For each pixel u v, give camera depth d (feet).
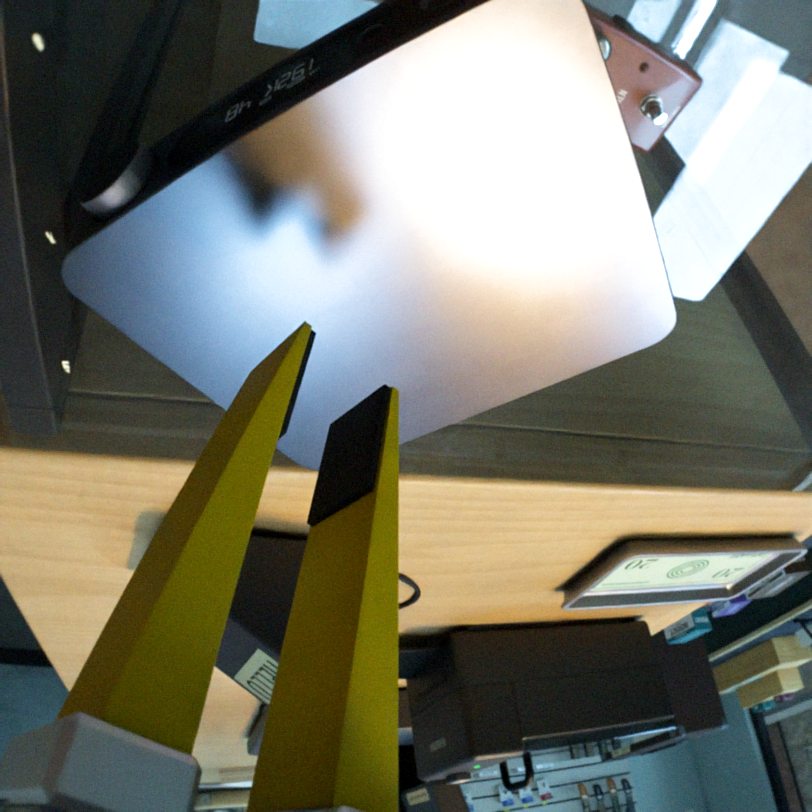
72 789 0.220
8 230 0.639
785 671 10.868
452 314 0.638
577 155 0.501
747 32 3.424
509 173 0.511
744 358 1.665
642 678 1.859
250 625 1.074
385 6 0.459
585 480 1.230
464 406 0.765
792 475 1.438
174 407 1.060
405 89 0.441
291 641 0.429
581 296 0.636
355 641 0.375
